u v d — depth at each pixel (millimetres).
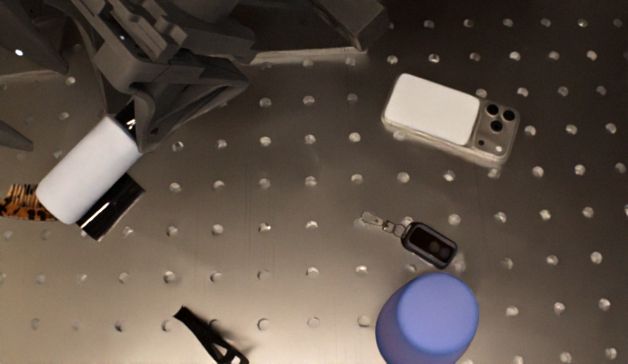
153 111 279
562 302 558
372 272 583
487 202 603
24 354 568
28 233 619
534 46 673
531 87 652
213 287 586
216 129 654
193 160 641
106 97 328
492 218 596
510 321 555
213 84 284
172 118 324
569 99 644
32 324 584
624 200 594
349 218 606
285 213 612
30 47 323
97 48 290
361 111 652
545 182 608
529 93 649
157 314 578
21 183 640
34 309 586
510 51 672
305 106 658
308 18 690
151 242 608
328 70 675
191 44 248
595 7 692
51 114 676
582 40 674
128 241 609
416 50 679
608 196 597
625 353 534
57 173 322
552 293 563
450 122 631
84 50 709
